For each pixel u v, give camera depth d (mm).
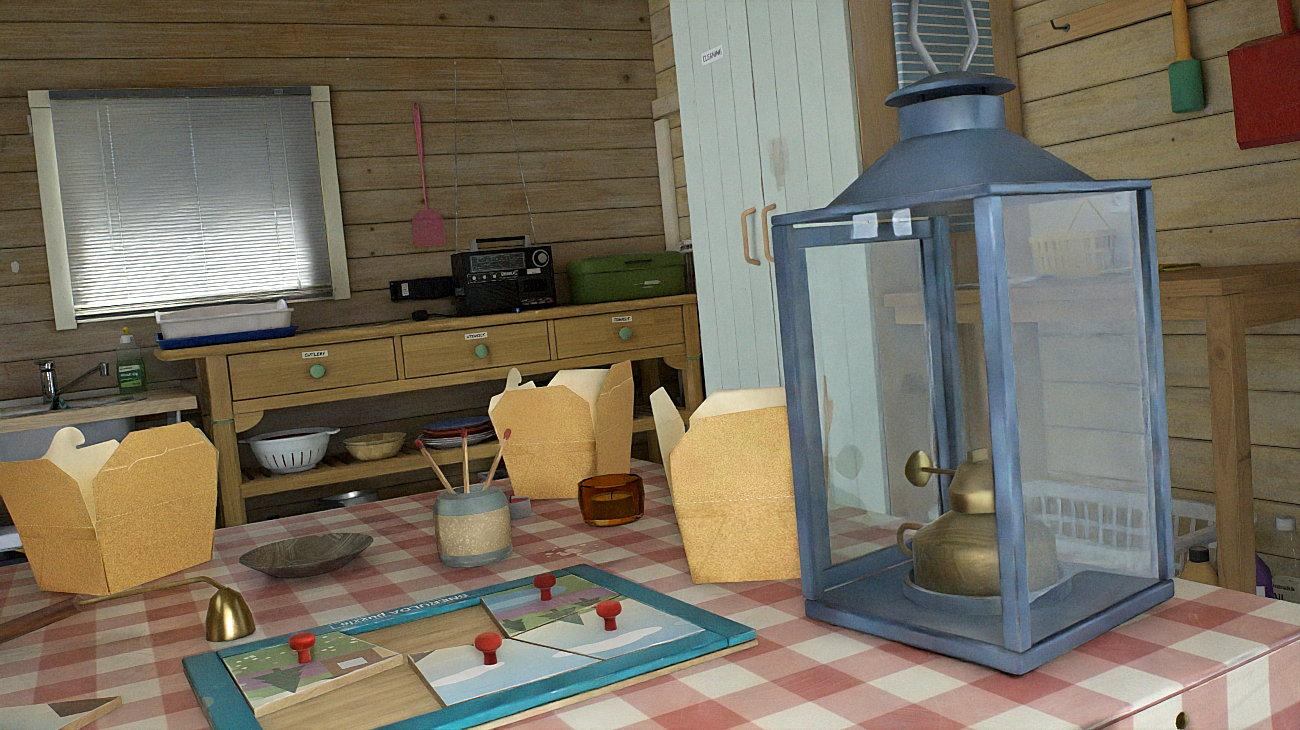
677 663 568
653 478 1134
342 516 1085
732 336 2913
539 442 1063
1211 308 1708
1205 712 488
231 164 3422
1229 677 496
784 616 641
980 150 539
